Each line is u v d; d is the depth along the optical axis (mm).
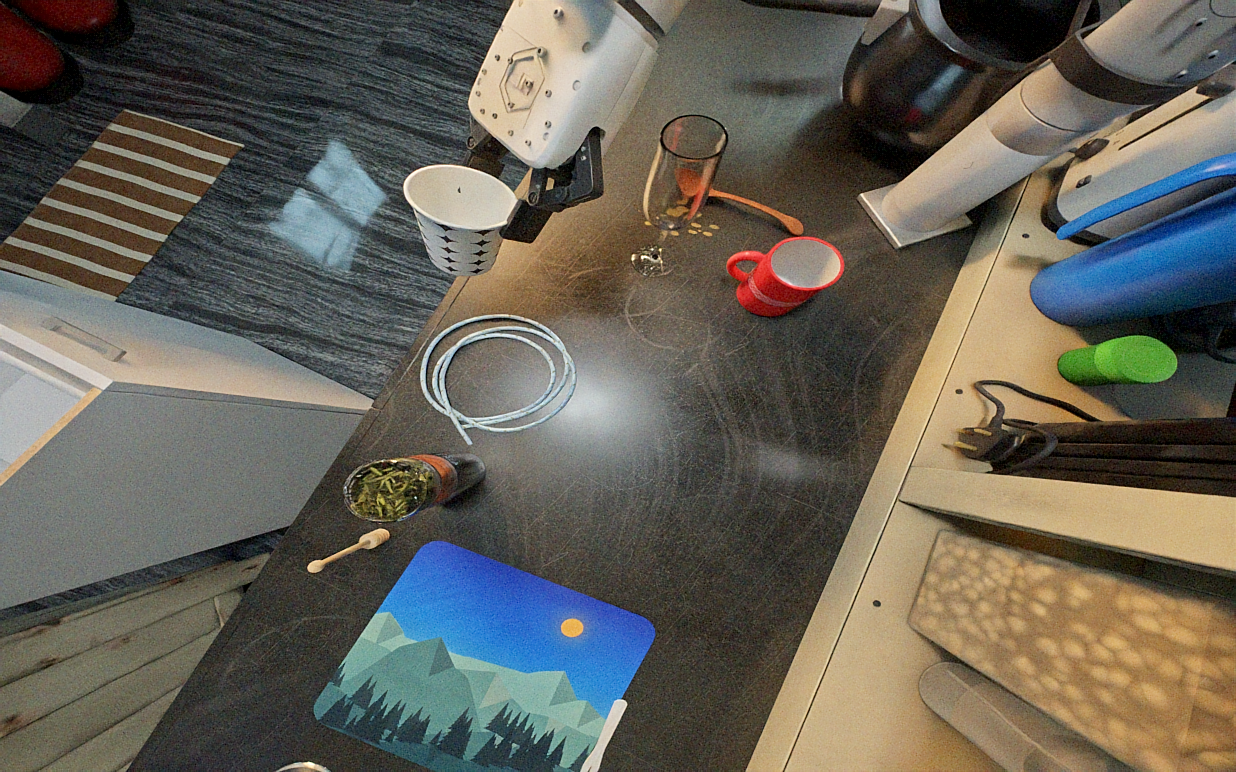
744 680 431
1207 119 347
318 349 1329
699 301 506
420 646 432
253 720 420
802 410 483
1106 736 239
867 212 527
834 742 377
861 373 491
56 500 522
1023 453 390
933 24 403
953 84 418
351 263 1384
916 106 445
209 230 1400
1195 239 325
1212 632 222
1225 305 421
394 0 1579
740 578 449
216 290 1362
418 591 442
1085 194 429
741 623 440
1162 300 366
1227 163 289
